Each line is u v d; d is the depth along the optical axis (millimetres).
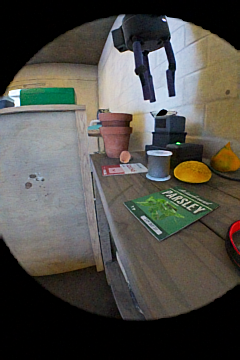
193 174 250
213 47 381
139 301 87
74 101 543
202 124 488
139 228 144
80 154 590
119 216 163
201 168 256
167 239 128
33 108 463
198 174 249
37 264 680
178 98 589
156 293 80
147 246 120
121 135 448
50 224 658
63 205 661
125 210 175
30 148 538
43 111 522
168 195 211
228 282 81
